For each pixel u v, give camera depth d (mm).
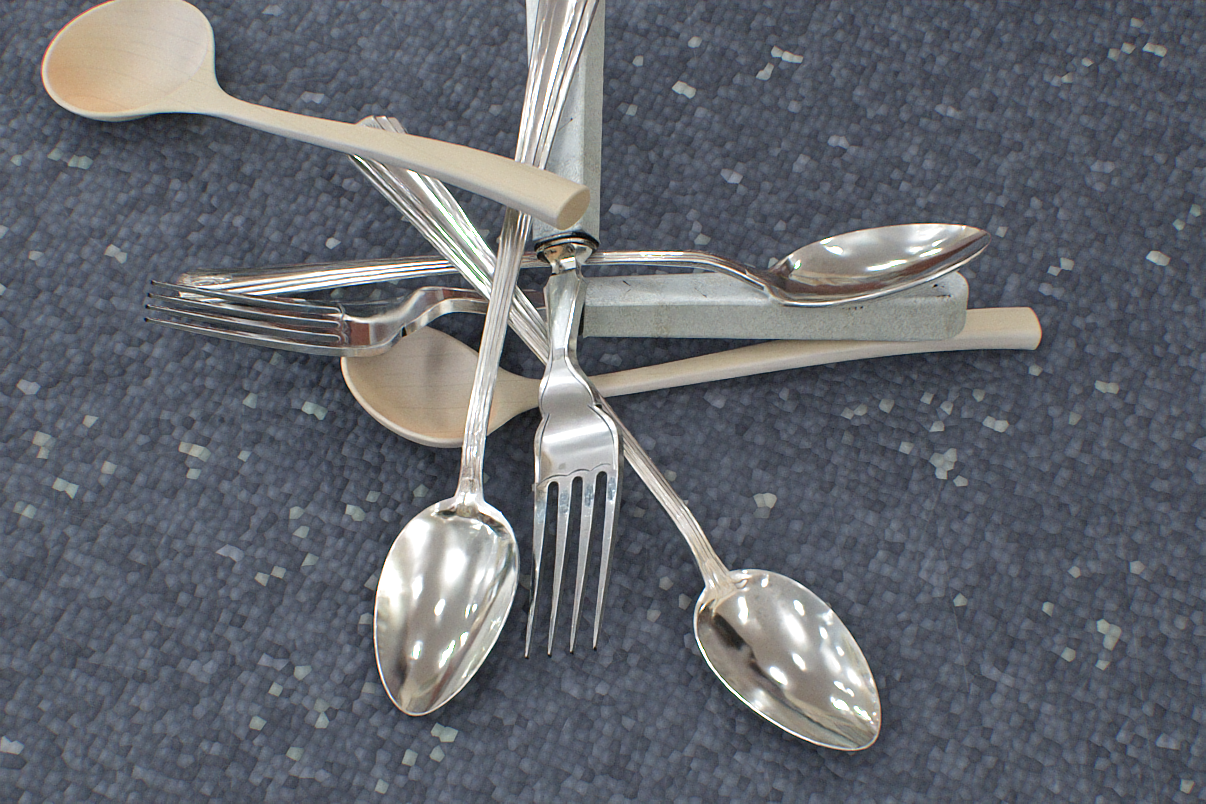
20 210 755
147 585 698
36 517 707
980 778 682
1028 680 696
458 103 780
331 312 729
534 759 679
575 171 717
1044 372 744
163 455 718
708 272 755
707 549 697
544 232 716
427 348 734
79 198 758
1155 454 732
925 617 704
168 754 675
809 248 732
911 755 684
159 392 727
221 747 676
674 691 690
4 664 685
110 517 708
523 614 699
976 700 693
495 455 722
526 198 686
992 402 738
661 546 711
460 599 697
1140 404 740
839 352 732
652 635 698
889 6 806
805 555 711
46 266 746
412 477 718
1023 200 772
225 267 745
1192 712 694
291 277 733
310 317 723
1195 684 698
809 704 687
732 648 693
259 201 760
